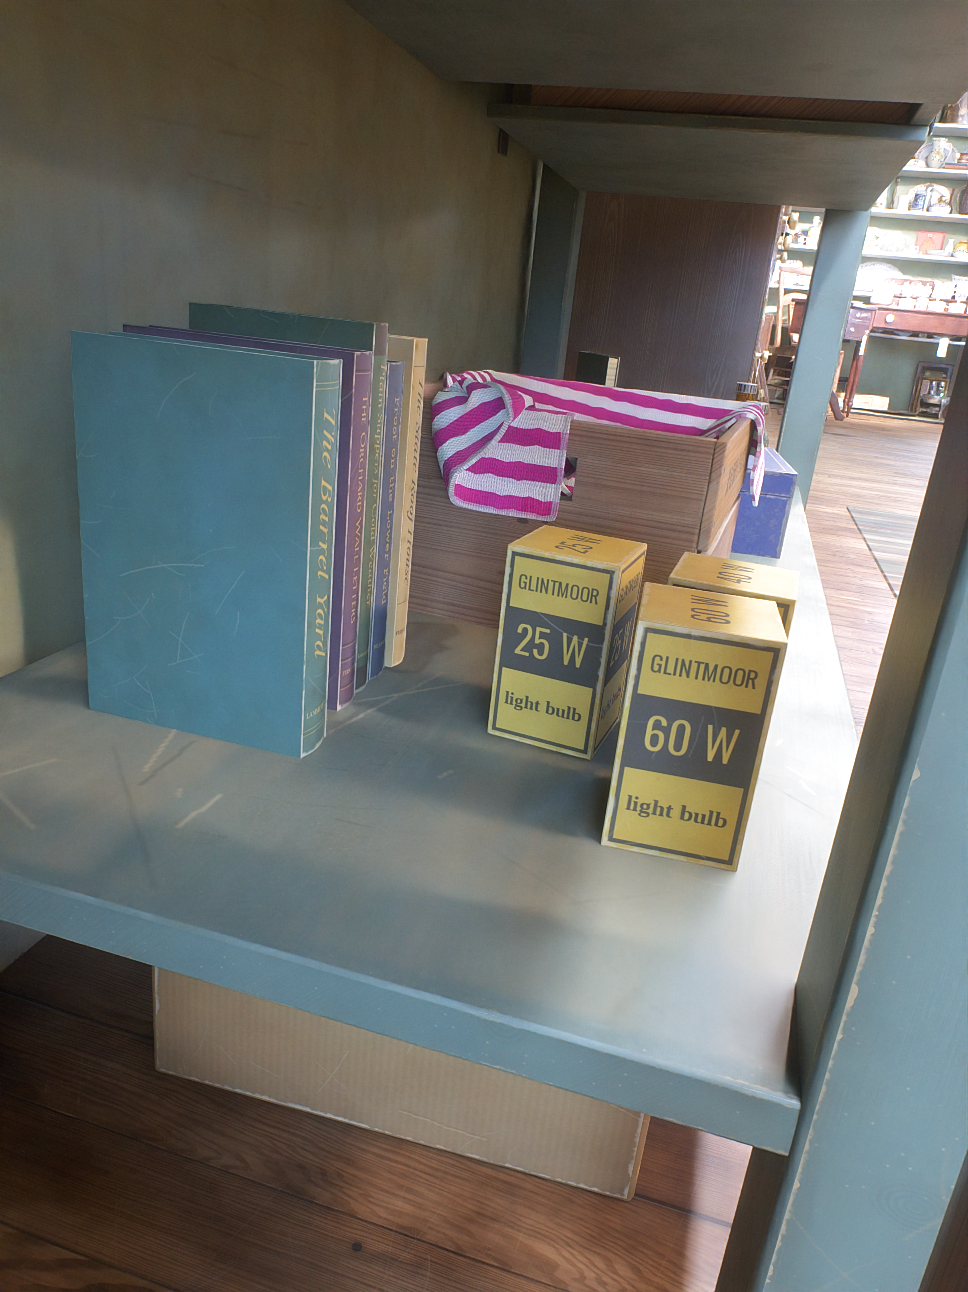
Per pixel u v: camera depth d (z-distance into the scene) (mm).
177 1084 568
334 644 553
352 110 934
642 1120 500
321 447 455
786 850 466
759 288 1704
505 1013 338
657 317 1768
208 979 371
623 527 685
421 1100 532
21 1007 614
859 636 1592
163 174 672
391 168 1050
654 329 1776
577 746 539
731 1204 528
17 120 539
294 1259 473
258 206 801
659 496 670
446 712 582
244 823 439
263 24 758
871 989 288
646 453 664
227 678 502
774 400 7138
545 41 718
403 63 1029
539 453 682
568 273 1638
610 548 535
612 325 1795
